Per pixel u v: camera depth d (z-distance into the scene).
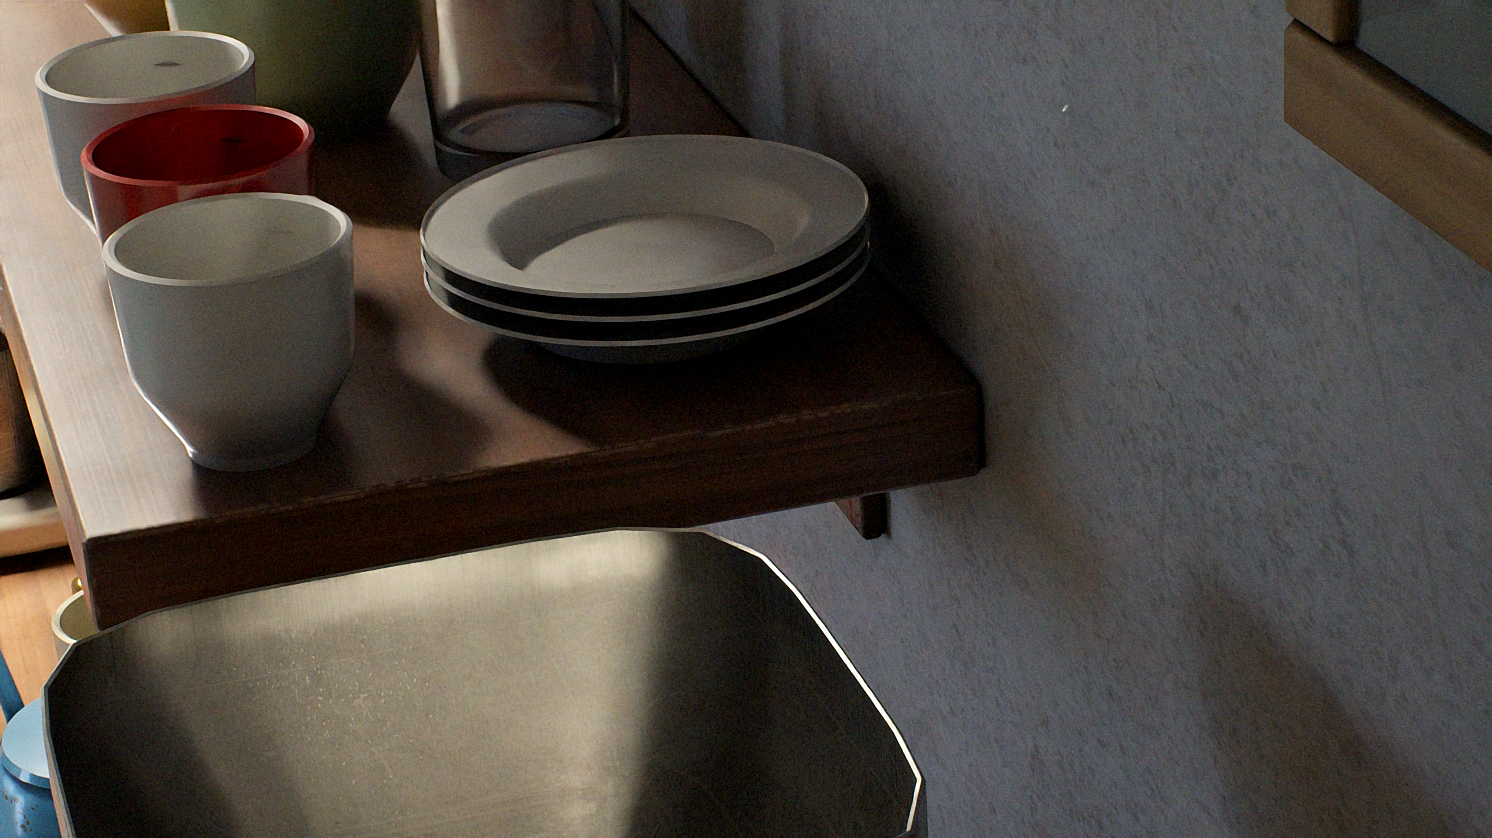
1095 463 0.888
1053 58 0.869
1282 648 0.791
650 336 0.960
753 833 0.807
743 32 1.140
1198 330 0.807
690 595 0.849
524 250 1.016
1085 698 0.926
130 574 0.912
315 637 0.837
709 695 0.839
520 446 0.941
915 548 1.052
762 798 0.809
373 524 0.926
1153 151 0.815
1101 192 0.852
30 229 1.107
